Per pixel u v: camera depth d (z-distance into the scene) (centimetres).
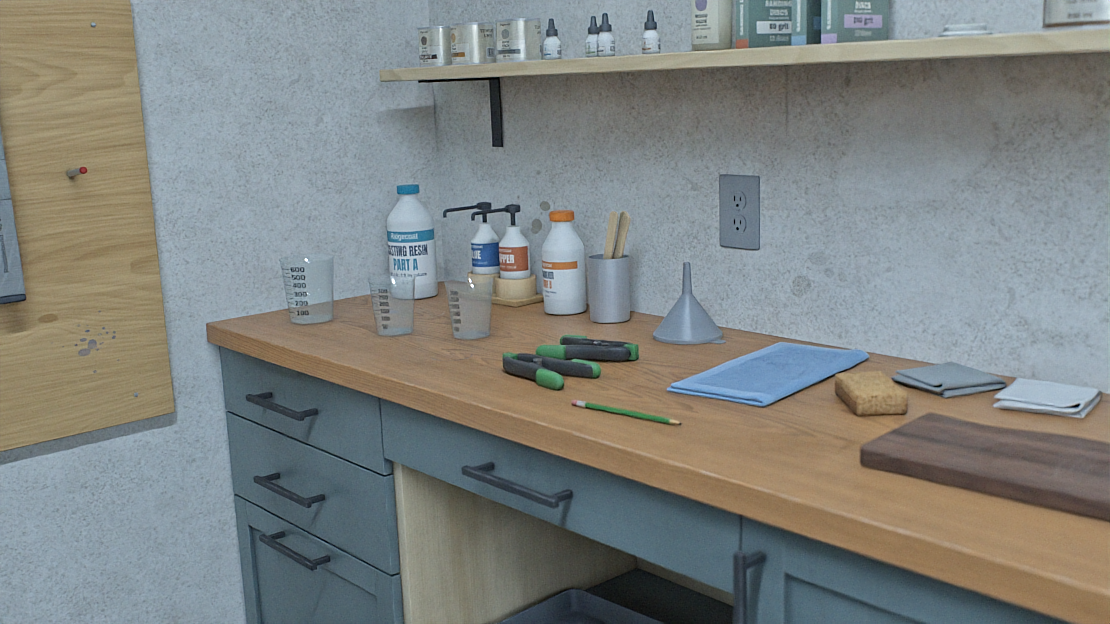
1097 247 148.0
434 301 230.3
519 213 234.3
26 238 194.5
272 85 224.2
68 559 209.3
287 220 230.1
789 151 181.7
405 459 176.2
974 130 157.9
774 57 156.4
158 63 208.7
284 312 225.0
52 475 205.4
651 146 203.8
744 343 184.7
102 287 204.1
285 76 225.8
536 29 208.6
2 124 189.7
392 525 184.1
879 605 114.1
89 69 197.9
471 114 240.8
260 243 226.8
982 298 161.1
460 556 191.9
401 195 231.6
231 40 217.4
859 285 176.0
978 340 162.6
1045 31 134.5
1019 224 155.3
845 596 118.0
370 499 186.2
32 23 190.8
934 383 152.1
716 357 176.3
